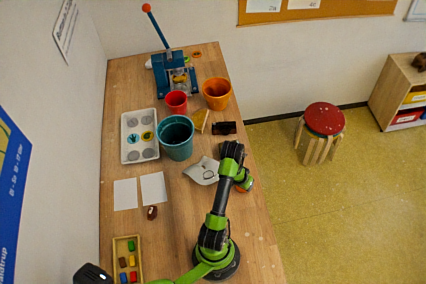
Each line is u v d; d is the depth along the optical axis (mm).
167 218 1249
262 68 2145
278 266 1115
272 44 1982
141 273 1101
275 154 2460
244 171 1114
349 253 1974
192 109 1573
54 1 1077
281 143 2517
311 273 1920
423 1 1790
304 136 2545
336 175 2322
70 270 893
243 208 1259
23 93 793
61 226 902
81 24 1402
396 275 1853
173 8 1654
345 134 2537
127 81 1721
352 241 2020
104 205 1292
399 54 2192
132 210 1275
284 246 2039
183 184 1335
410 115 2407
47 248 785
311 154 2443
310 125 2087
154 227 1229
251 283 1086
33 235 728
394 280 1836
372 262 1923
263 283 1083
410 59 2158
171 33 1789
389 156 2389
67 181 1016
